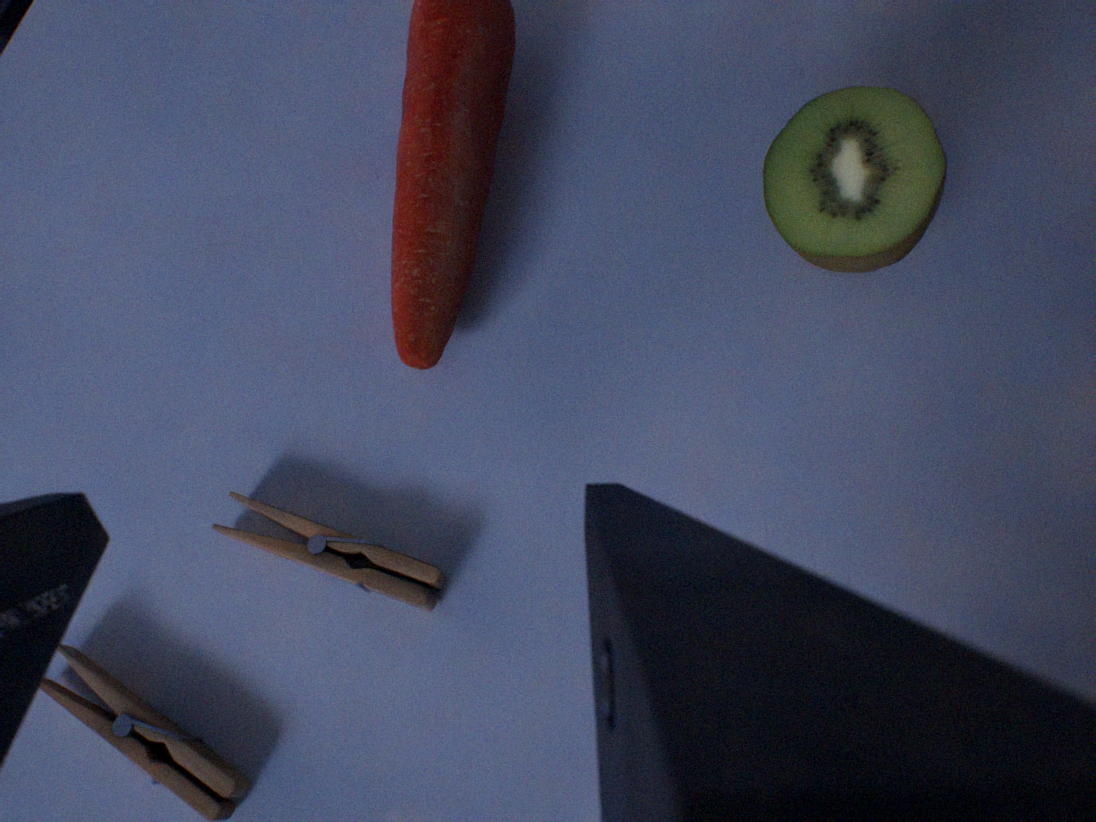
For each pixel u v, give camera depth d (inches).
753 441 10.11
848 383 10.29
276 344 11.36
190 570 10.19
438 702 9.27
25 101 13.82
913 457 9.83
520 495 10.14
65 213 12.72
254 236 12.15
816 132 10.29
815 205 10.05
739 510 9.79
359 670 9.50
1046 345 10.22
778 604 2.43
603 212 11.68
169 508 10.55
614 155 12.06
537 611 9.56
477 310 11.25
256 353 11.34
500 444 10.44
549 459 10.29
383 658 9.52
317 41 13.64
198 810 8.64
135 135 13.22
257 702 9.47
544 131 12.37
